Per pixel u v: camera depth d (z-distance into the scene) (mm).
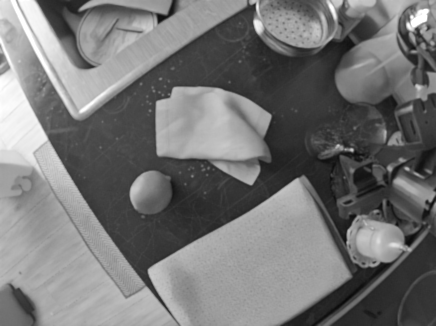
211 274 421
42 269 1332
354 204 252
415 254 426
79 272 1332
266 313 415
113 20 564
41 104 461
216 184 451
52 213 1352
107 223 448
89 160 455
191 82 462
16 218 1350
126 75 461
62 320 1313
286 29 412
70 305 1319
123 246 445
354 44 466
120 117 459
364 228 424
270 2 416
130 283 1322
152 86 462
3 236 1343
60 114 460
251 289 421
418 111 193
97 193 451
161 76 463
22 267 1332
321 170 452
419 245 427
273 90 460
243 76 462
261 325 413
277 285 421
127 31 574
